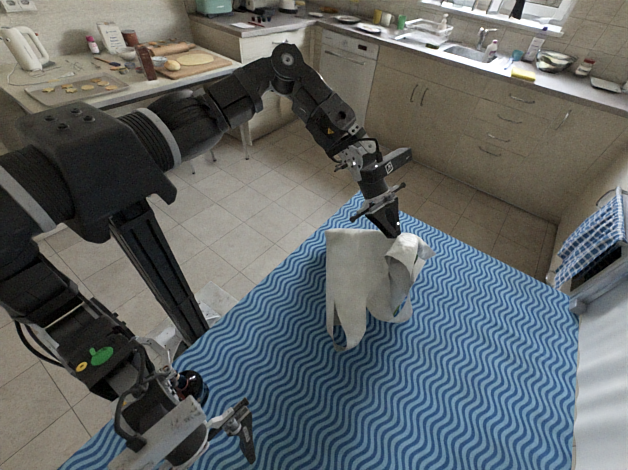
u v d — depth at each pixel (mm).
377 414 585
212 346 644
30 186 329
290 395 593
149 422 316
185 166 2323
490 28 2254
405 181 2487
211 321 947
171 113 452
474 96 2084
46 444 1072
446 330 729
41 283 373
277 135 2811
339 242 769
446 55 2079
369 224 970
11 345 1291
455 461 544
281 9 2516
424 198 2347
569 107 1804
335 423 567
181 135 454
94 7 1754
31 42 1620
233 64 1922
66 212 369
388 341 694
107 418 1144
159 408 331
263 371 619
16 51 1461
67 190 354
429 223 2142
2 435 1077
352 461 528
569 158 1948
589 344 705
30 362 1252
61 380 1217
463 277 853
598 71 2031
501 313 780
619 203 1292
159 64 1705
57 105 1306
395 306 706
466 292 816
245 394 586
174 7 2093
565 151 1940
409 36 2275
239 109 498
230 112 495
